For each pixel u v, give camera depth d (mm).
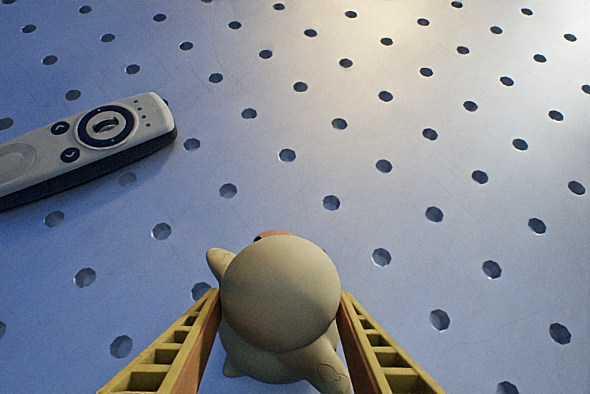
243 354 162
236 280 136
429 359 209
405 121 298
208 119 289
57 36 329
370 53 337
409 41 348
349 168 272
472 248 245
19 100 290
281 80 314
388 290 228
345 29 352
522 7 384
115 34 334
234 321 138
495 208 261
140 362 99
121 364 201
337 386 163
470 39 354
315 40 342
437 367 207
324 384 160
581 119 308
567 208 264
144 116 262
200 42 334
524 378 207
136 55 322
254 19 354
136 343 206
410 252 241
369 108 303
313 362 158
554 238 251
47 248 231
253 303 129
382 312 221
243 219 248
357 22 359
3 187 229
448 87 319
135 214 246
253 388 198
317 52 334
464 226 253
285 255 133
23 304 214
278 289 127
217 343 208
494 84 324
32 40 325
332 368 162
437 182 270
